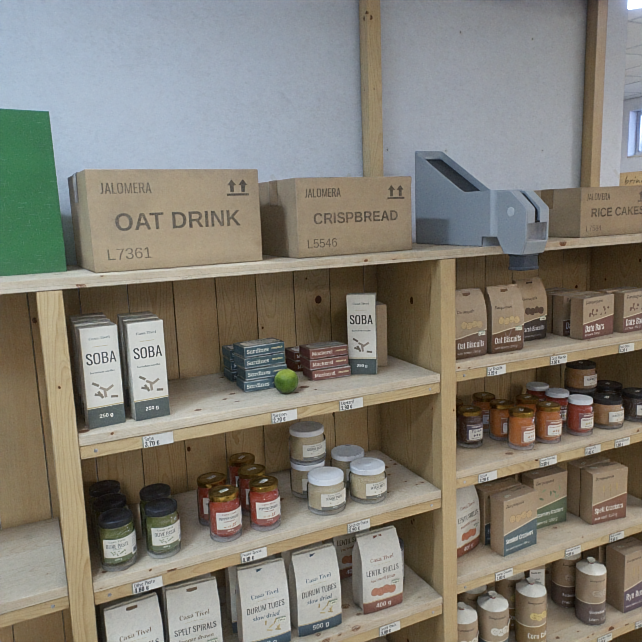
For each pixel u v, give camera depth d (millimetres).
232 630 1599
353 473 1603
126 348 1317
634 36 4151
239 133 1680
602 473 1951
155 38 1560
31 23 1446
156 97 1579
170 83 1589
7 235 1259
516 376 2150
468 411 1806
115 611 1376
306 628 1560
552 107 2117
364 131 1813
